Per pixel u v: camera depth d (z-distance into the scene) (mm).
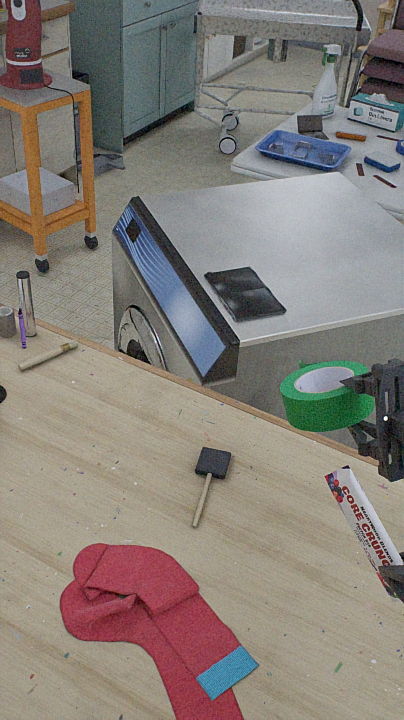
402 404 858
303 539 1055
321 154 2464
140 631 919
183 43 4346
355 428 937
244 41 5579
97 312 2937
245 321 1407
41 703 846
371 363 1549
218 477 1135
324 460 1183
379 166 2424
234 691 871
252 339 1365
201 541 1042
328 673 896
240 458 1175
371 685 888
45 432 1195
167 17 4080
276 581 996
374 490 1138
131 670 884
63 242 3360
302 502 1110
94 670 882
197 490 1116
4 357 1341
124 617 937
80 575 981
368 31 3736
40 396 1263
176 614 943
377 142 2623
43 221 2998
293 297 1484
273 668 897
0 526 1041
